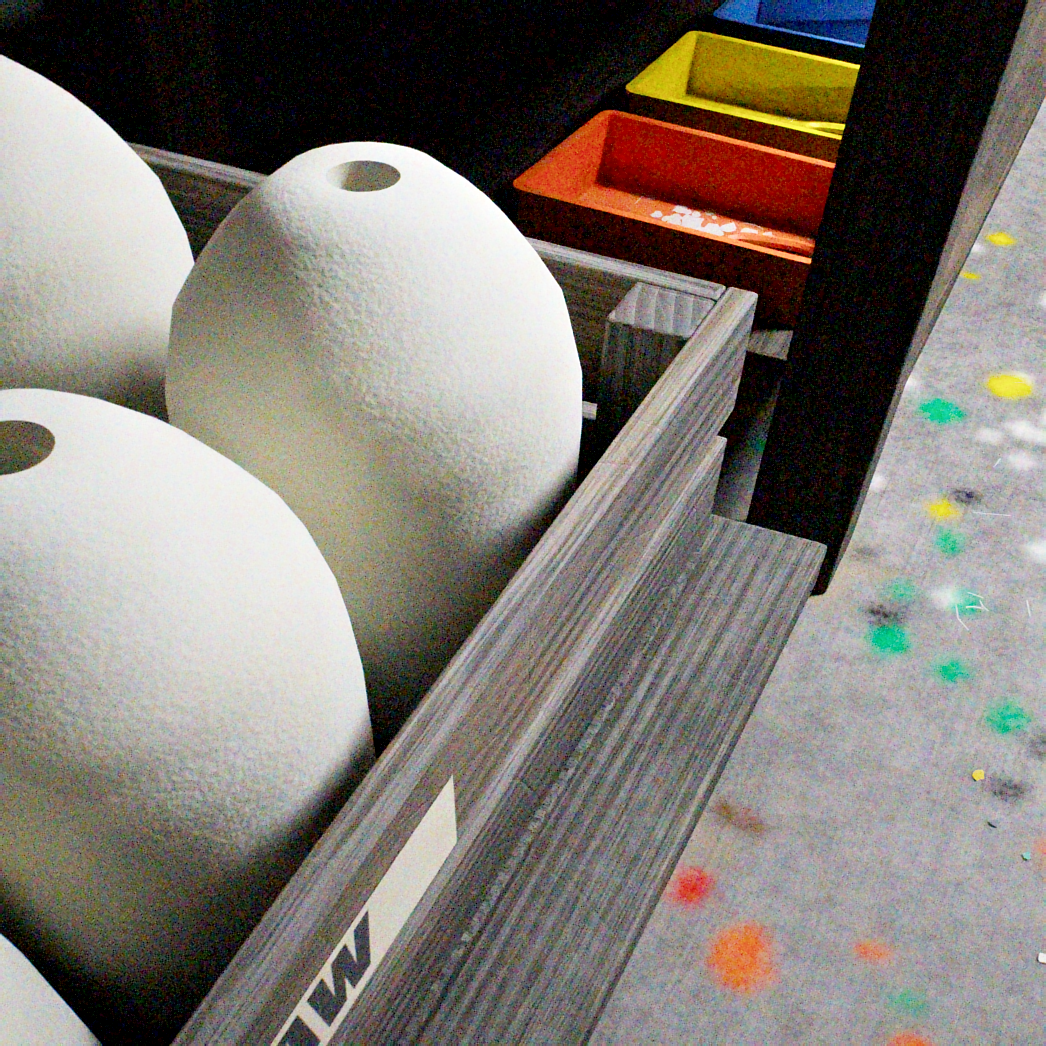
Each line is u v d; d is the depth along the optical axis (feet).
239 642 1.011
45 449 0.984
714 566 2.142
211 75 2.974
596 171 3.652
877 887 2.787
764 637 2.039
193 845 1.073
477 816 1.380
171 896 1.120
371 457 1.311
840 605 3.410
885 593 3.462
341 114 3.846
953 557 3.595
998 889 2.817
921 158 2.424
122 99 2.839
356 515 1.361
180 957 1.221
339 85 4.928
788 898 2.742
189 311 1.309
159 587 0.953
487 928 1.611
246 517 1.046
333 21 5.674
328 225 1.226
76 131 1.404
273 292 1.239
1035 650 3.370
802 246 3.511
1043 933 2.744
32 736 0.932
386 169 1.307
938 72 2.290
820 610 3.389
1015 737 3.146
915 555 3.584
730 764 2.990
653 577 1.771
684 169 3.625
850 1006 2.567
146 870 1.070
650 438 1.453
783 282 3.189
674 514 1.769
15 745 0.933
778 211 3.633
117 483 0.941
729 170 3.584
